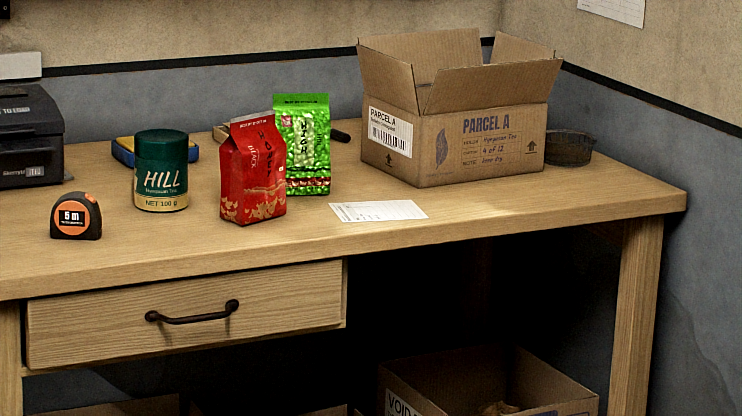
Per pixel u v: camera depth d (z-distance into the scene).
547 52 2.808
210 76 3.004
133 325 2.362
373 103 2.803
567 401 2.943
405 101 2.705
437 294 3.380
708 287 2.755
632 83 2.886
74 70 2.880
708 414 2.791
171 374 3.146
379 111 2.789
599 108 2.984
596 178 2.817
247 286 2.430
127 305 2.348
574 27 3.029
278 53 3.054
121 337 2.359
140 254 2.354
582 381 3.131
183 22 2.950
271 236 2.453
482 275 3.324
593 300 3.068
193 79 2.990
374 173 2.795
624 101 2.913
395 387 3.030
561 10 3.061
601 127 2.985
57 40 2.851
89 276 2.298
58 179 2.651
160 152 2.508
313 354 3.283
